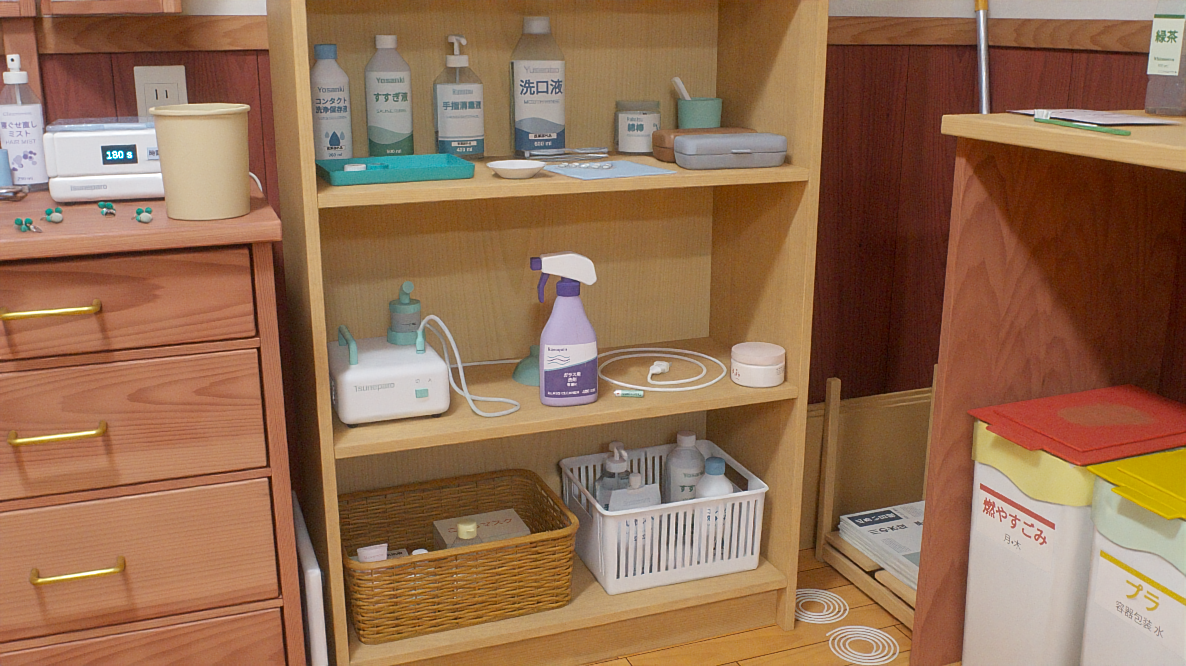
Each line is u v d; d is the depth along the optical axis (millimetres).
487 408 1649
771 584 1829
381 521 1844
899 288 2174
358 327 1785
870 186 2089
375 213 1748
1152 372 1763
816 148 1646
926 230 2162
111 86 1581
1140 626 1361
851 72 2012
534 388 1738
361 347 1651
